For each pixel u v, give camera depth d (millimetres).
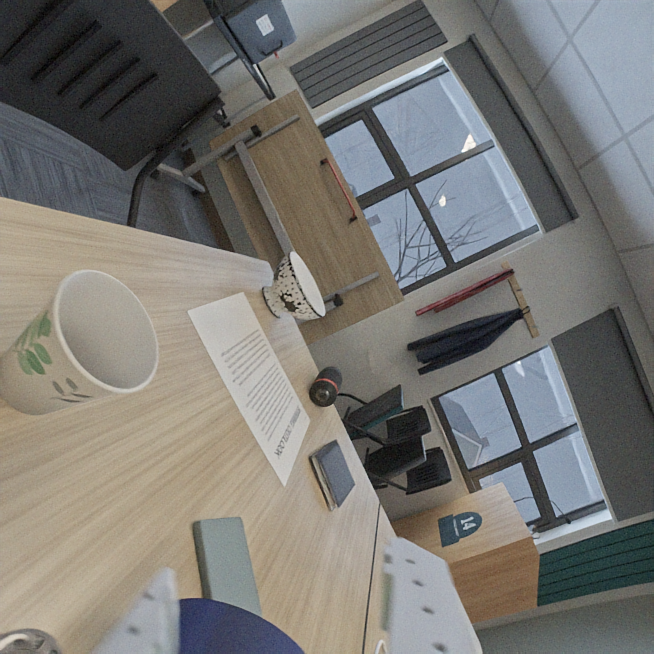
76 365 167
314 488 575
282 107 2138
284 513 454
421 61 2239
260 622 174
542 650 2042
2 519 169
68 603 179
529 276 2178
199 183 2647
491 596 1654
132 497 257
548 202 2106
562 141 2050
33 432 207
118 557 220
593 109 1663
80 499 216
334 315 2138
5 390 194
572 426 2246
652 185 1531
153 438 311
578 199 2071
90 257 331
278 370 664
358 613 494
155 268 435
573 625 2094
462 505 2155
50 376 177
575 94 1732
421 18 2198
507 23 1950
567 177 2078
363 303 2097
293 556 421
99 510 225
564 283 2126
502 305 2228
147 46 500
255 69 1912
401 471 1914
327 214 2115
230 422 443
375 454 2289
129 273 382
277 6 1479
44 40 409
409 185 2409
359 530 666
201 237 2415
